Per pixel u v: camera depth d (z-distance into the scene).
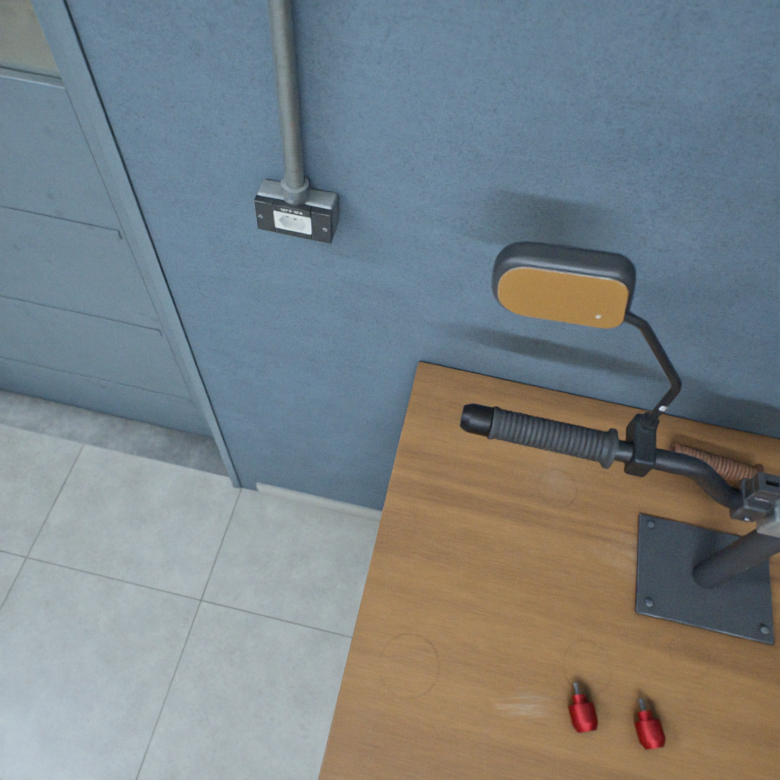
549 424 0.678
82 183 1.080
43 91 0.935
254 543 1.726
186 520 1.748
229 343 1.175
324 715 1.534
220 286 1.035
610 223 0.762
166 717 1.516
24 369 1.746
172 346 1.467
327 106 0.713
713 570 0.871
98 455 1.826
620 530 0.956
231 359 1.221
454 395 1.054
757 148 0.645
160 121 0.782
